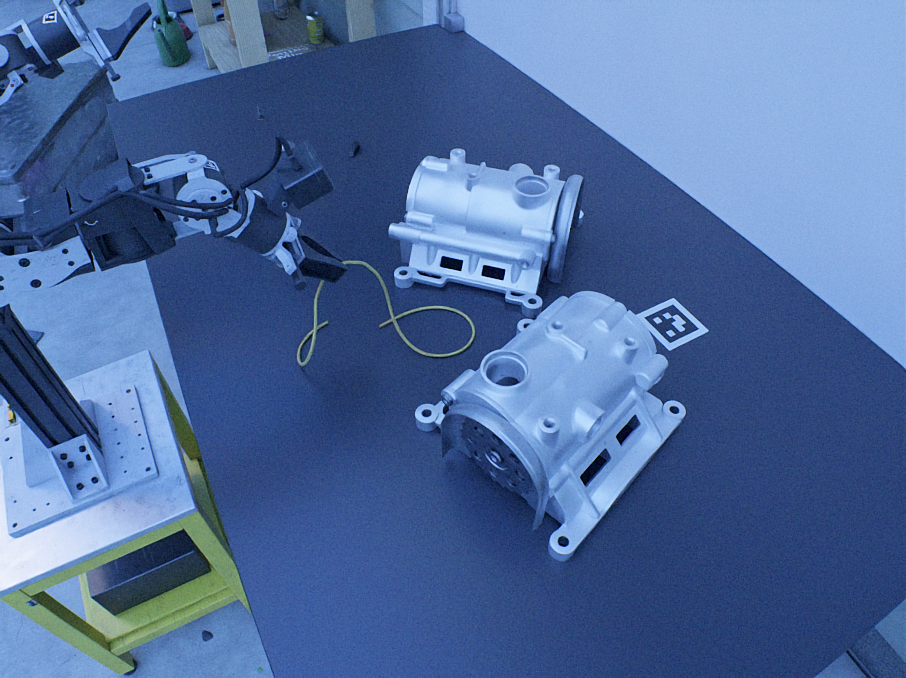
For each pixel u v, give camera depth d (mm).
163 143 1207
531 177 856
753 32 834
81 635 1006
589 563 640
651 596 615
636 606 608
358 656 580
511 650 582
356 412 771
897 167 721
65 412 882
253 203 653
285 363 825
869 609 595
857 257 818
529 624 599
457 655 580
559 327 675
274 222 672
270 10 2946
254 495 695
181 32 3001
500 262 893
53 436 899
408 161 1145
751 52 850
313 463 723
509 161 1142
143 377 1101
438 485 703
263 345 846
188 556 1112
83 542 889
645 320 871
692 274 934
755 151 911
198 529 973
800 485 694
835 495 684
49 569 859
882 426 745
